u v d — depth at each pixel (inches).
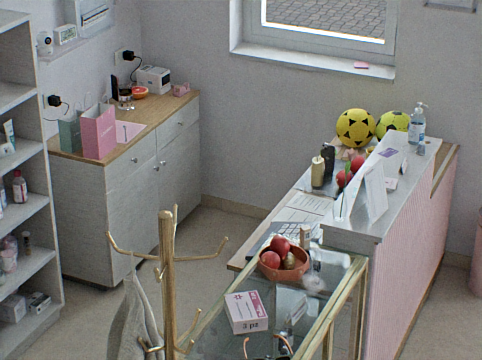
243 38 199.32
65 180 173.99
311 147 196.44
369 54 188.08
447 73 175.53
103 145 169.00
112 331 90.12
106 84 193.35
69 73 179.56
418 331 173.52
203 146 208.95
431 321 176.34
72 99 182.48
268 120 198.10
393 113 173.11
